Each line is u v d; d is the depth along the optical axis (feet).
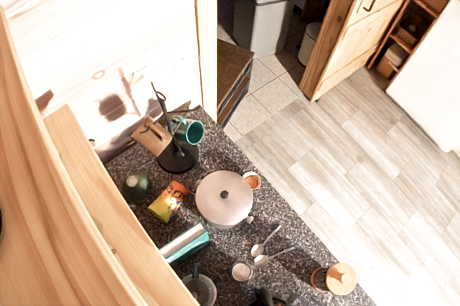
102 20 2.039
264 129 7.061
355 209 6.257
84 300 0.592
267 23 6.868
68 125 1.981
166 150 3.392
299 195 6.371
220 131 3.588
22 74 0.927
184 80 3.432
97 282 0.614
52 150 0.787
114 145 3.471
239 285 2.825
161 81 3.171
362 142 7.017
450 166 6.819
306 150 6.858
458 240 5.912
